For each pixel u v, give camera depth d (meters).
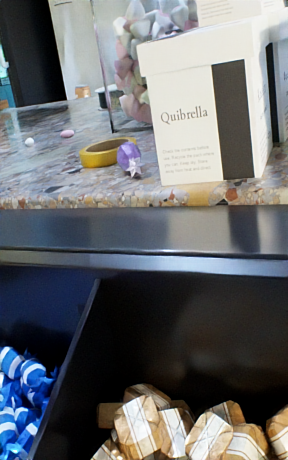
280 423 0.269
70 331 0.356
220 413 0.296
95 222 0.381
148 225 0.353
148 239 0.330
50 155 0.608
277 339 0.279
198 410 0.324
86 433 0.312
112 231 0.357
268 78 0.435
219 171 0.381
